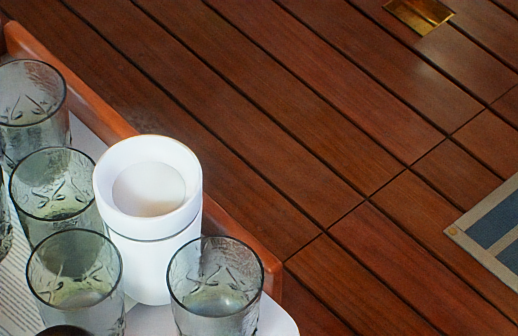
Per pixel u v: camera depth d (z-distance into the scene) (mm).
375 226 2277
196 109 2438
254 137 2396
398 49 2500
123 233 1007
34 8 2596
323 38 2527
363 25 2538
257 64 2493
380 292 2202
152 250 1019
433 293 2197
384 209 2296
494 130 2383
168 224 993
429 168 2342
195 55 2520
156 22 2572
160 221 986
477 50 2492
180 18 2566
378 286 2209
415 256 2239
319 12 2561
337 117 2414
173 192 1019
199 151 2383
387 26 2534
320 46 2512
